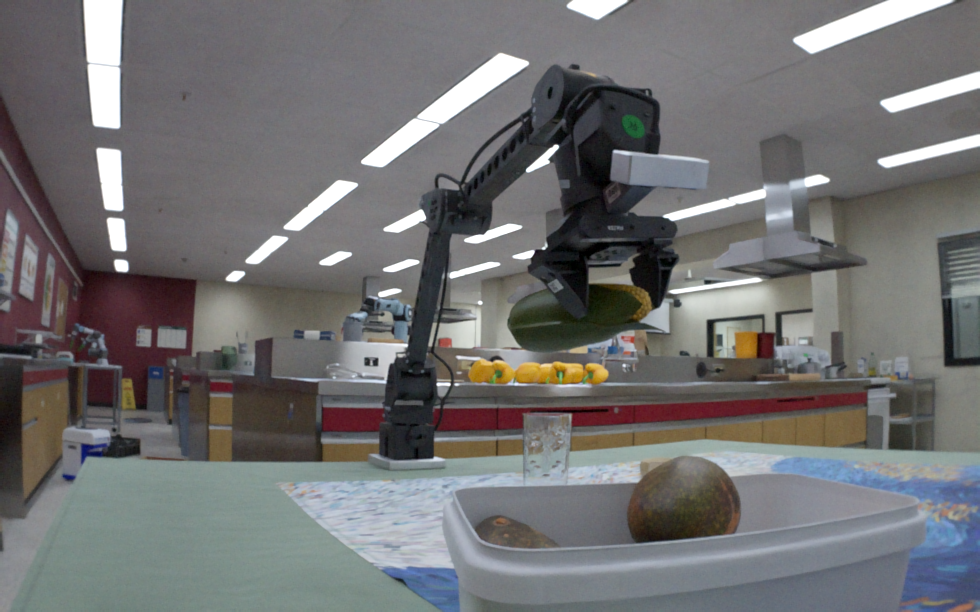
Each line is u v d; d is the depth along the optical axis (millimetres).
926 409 4879
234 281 12632
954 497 697
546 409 2134
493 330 11411
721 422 2624
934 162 4496
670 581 255
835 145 4438
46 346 4395
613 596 251
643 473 1096
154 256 9837
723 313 11986
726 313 11920
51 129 4234
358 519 739
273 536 628
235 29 3097
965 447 4473
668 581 255
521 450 2068
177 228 7825
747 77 3521
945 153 4272
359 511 785
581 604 257
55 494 3505
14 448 2829
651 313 12816
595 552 259
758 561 261
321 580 497
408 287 13072
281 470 1084
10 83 3362
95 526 566
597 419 2243
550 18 3055
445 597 472
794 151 4370
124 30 2964
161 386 11507
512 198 6442
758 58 3272
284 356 2309
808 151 4631
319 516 740
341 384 1760
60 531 523
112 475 858
